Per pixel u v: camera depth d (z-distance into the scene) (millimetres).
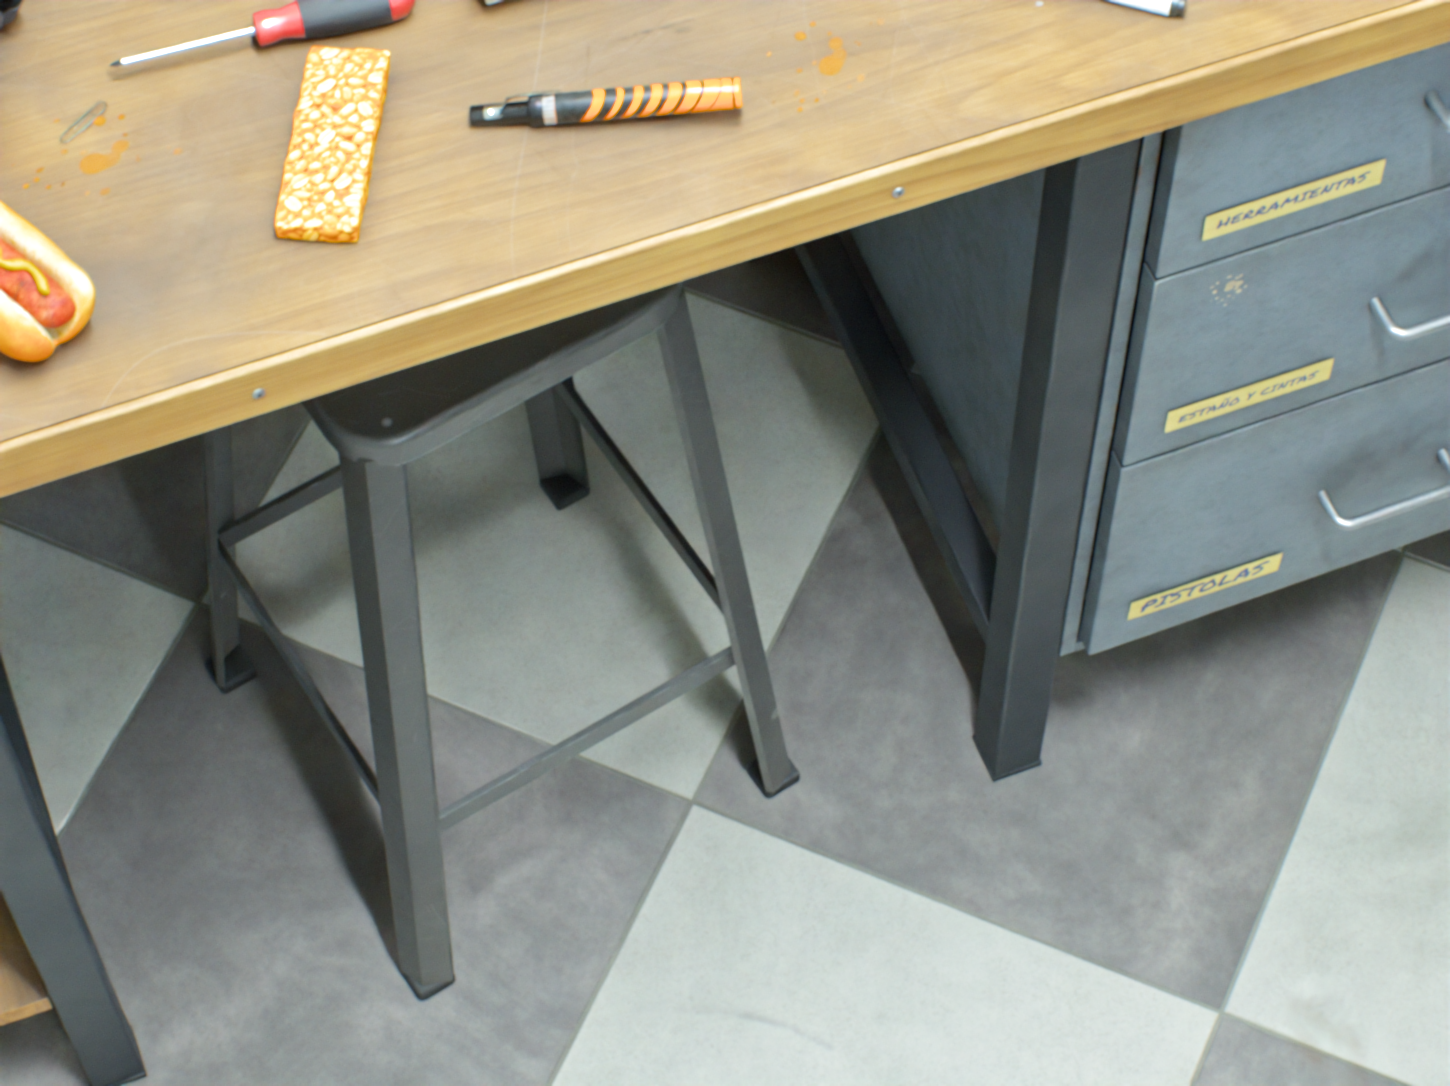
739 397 2710
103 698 2567
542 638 2594
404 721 2156
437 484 2668
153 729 2552
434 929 2367
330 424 1937
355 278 1669
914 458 2489
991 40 1748
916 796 2520
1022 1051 2411
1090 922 2465
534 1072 2405
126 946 2457
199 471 2675
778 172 1703
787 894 2478
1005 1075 2402
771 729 2445
